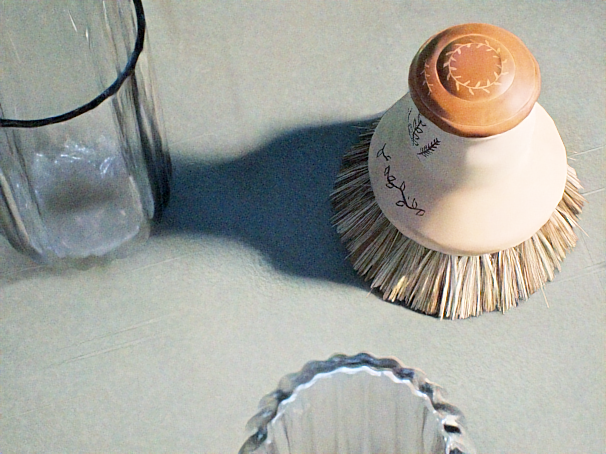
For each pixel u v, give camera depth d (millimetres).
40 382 570
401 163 560
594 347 567
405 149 561
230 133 611
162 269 587
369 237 577
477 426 555
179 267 587
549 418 556
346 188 591
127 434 560
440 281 569
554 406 557
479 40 525
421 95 522
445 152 532
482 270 567
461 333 571
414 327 573
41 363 573
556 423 555
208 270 586
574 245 583
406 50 624
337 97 616
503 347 568
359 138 603
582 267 580
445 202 552
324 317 576
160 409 563
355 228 583
